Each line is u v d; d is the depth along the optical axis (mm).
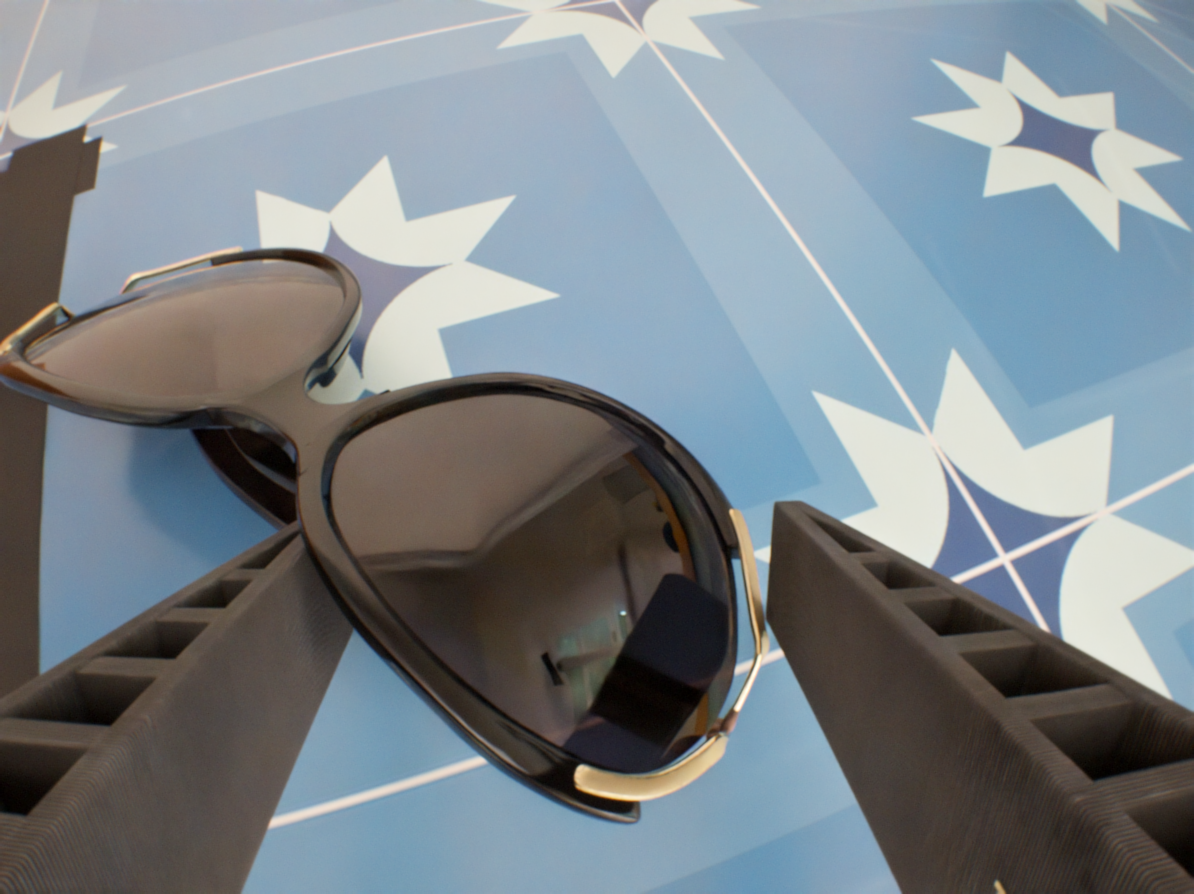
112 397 92
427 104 183
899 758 61
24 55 210
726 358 141
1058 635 112
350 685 109
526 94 185
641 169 169
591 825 99
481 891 94
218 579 74
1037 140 181
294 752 76
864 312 147
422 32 202
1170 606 114
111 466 128
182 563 119
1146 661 109
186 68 197
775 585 100
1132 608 114
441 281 151
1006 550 120
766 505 125
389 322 145
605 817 77
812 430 133
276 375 101
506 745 75
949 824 52
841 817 99
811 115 182
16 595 114
